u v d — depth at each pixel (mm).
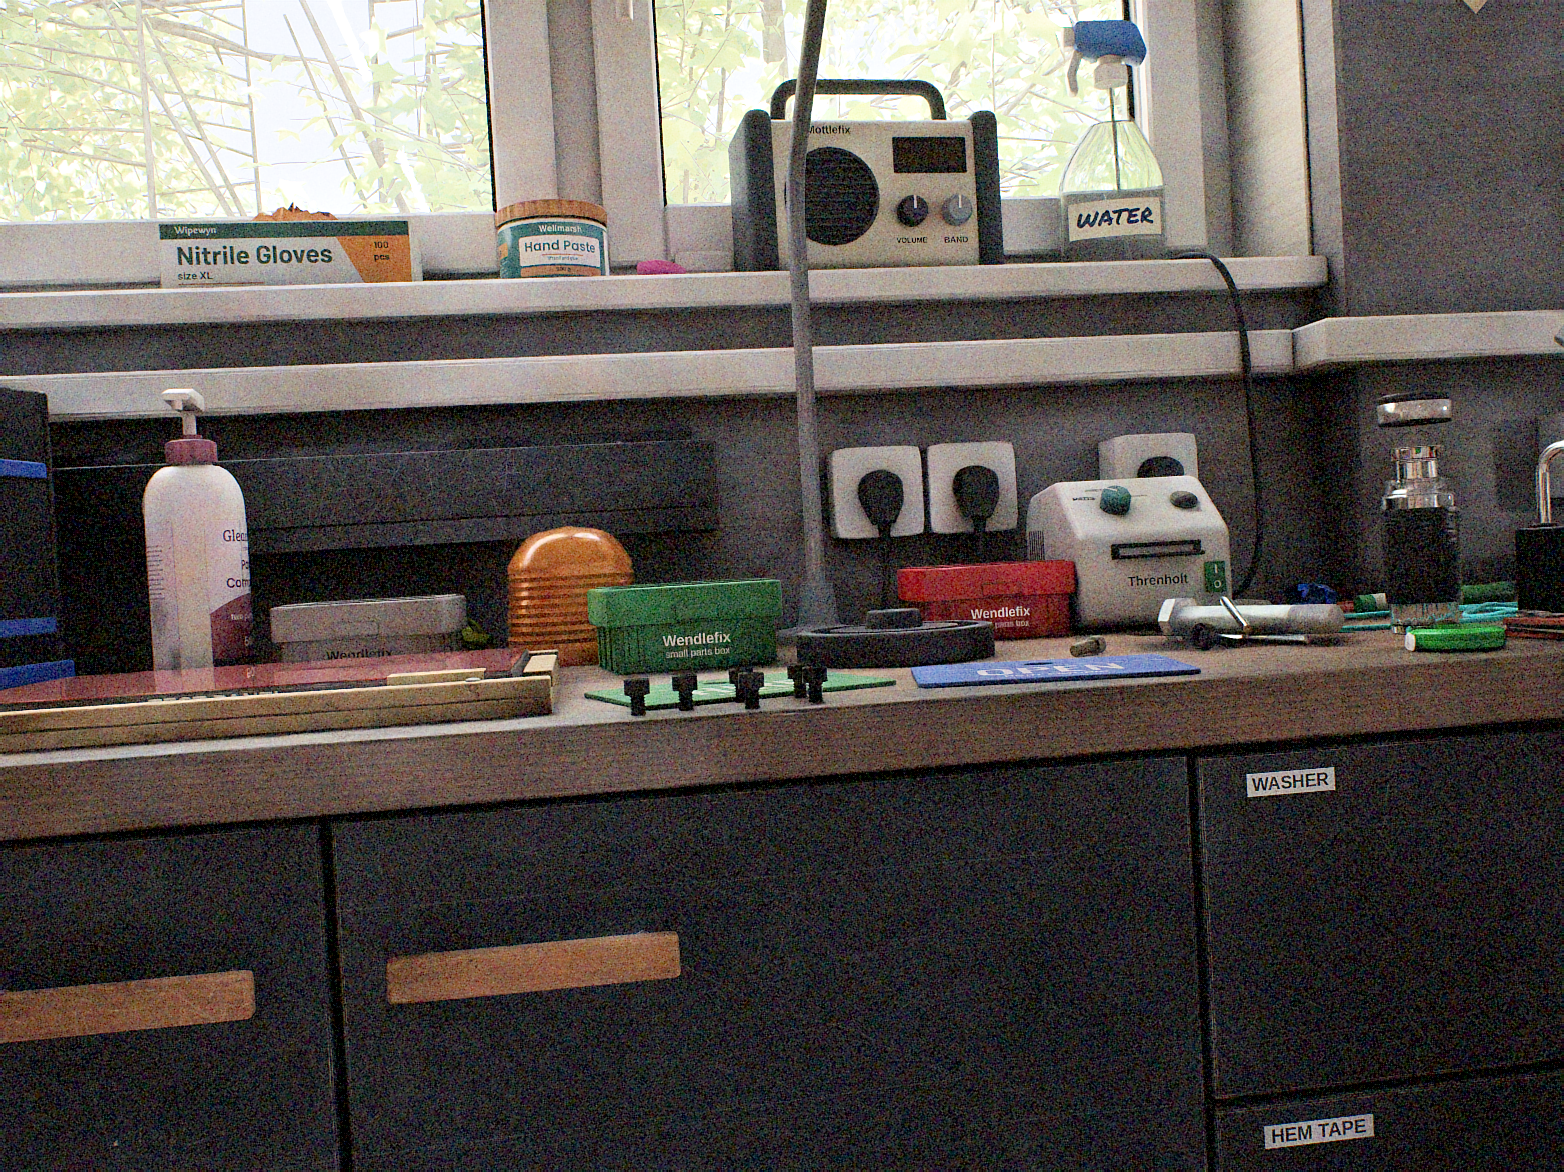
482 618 1289
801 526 1328
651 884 693
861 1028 709
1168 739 712
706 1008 698
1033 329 1357
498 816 682
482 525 1175
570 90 1451
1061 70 9015
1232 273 1352
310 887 671
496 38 1420
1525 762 757
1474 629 778
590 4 1452
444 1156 681
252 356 1258
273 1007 669
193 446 1031
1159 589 1105
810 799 703
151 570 1023
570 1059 689
